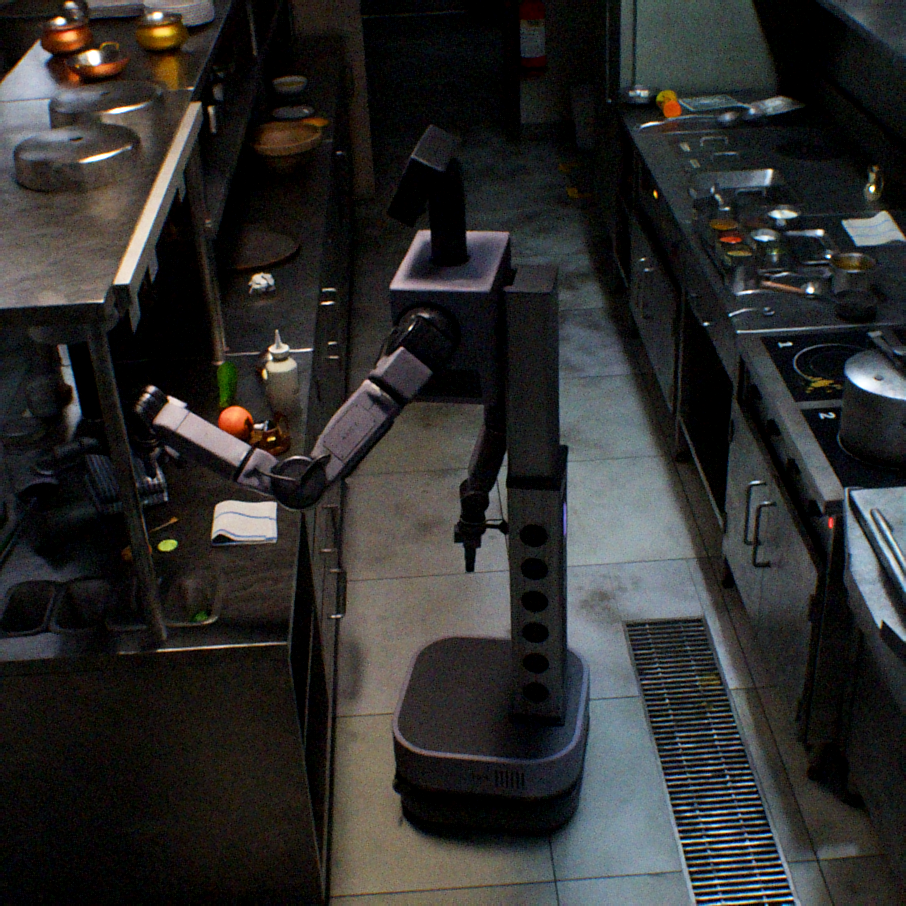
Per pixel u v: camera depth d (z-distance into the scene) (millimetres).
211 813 2664
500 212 6576
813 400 3130
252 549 2706
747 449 3442
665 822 3143
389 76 8796
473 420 4821
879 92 4519
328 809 3226
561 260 6033
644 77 5288
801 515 3313
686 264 4117
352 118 6585
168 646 2449
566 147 7389
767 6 5165
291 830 2700
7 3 6031
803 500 3068
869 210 4147
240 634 2471
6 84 3220
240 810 2663
